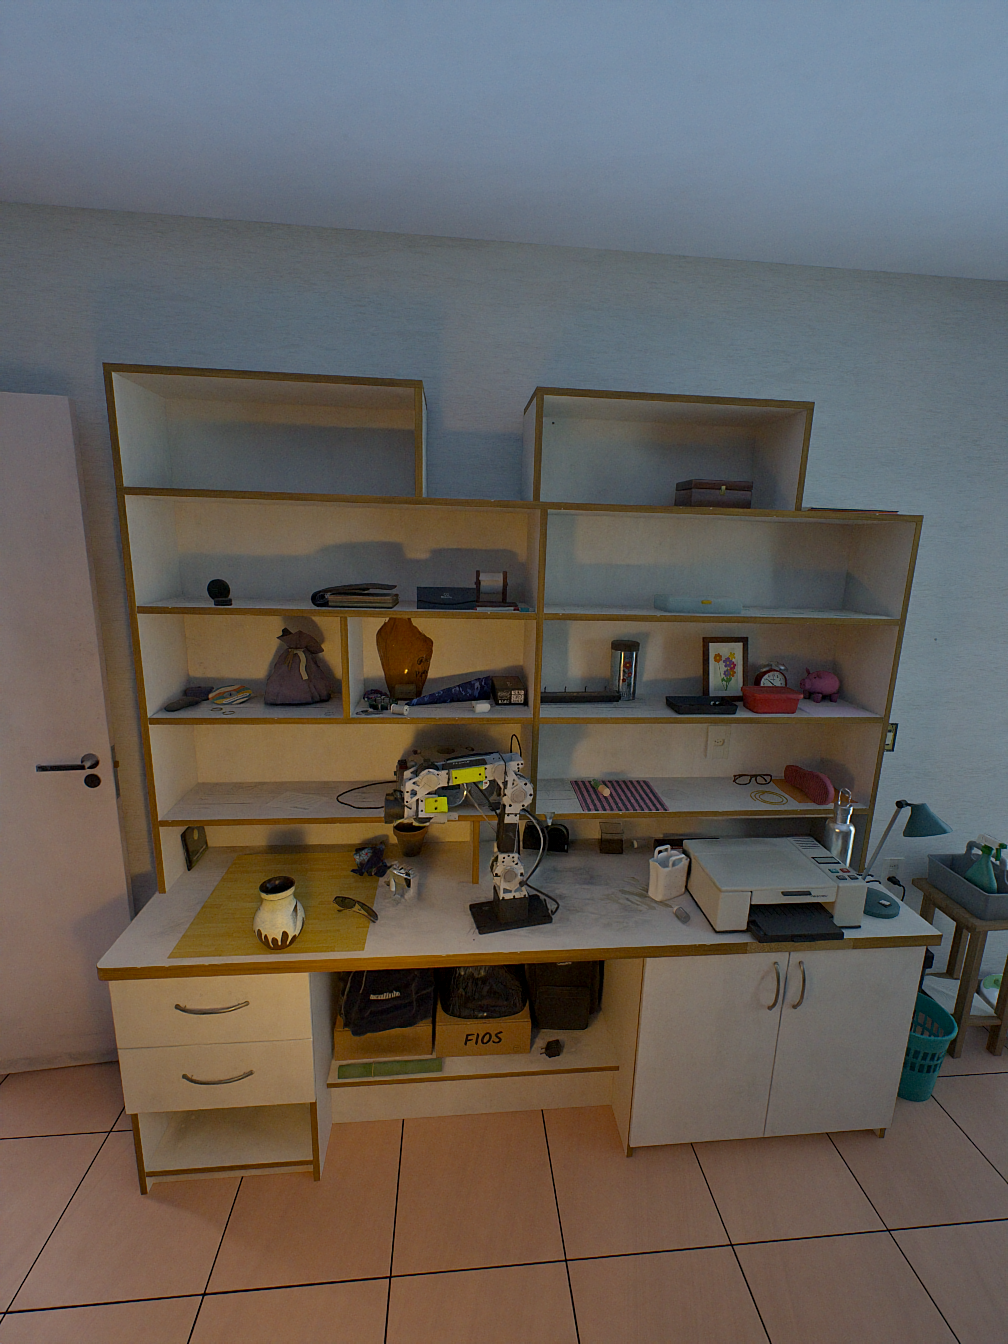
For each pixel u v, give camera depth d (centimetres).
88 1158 171.7
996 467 200.1
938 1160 178.1
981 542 205.3
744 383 186.5
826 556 200.1
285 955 149.7
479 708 175.7
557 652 198.1
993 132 121.9
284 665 177.1
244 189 149.7
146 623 161.7
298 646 178.6
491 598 192.2
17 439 160.0
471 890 179.9
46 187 151.4
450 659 195.1
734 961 163.1
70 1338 133.4
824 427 191.8
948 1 93.3
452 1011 184.6
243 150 134.5
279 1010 152.8
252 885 178.9
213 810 175.9
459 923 164.2
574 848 206.4
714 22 98.3
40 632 170.8
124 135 130.6
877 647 187.3
